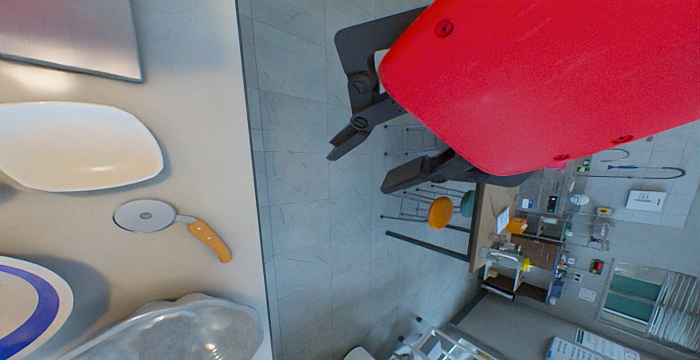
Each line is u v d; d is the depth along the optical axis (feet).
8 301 0.807
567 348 9.283
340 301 5.584
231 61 1.192
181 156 1.124
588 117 0.247
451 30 0.223
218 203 1.269
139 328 1.107
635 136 0.258
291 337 4.784
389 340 7.467
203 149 1.179
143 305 1.045
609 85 0.215
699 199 7.708
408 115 6.052
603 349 9.262
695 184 7.711
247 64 3.356
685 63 0.187
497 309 11.786
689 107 0.218
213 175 1.229
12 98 0.788
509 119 0.275
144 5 0.954
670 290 8.489
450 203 5.265
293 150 4.073
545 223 10.794
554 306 11.273
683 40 0.176
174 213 1.120
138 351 1.046
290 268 4.468
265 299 1.566
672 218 8.172
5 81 0.774
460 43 0.224
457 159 0.393
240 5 3.172
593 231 8.699
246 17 3.244
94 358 1.005
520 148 0.310
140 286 1.108
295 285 4.618
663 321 8.736
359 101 0.363
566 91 0.230
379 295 6.637
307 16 3.815
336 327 5.655
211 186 1.232
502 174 0.371
